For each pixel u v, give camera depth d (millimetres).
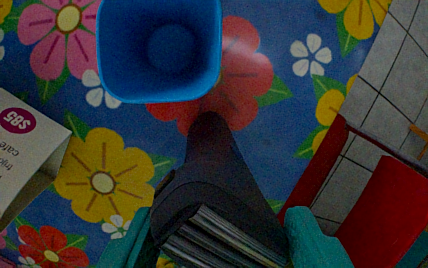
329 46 209
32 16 138
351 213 506
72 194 232
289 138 251
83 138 207
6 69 152
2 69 150
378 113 1113
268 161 259
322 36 203
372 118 1121
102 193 239
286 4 184
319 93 232
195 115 221
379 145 485
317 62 216
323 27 199
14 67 155
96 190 236
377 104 1086
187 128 225
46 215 237
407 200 382
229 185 89
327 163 638
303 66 216
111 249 75
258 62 207
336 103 241
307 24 196
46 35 152
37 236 248
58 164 212
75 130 202
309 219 97
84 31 162
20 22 136
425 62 1010
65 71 174
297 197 674
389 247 399
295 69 216
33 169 146
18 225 234
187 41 184
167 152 233
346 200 1360
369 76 1005
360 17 197
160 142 226
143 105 206
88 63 176
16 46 146
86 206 243
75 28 158
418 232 353
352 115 1091
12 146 141
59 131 189
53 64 167
